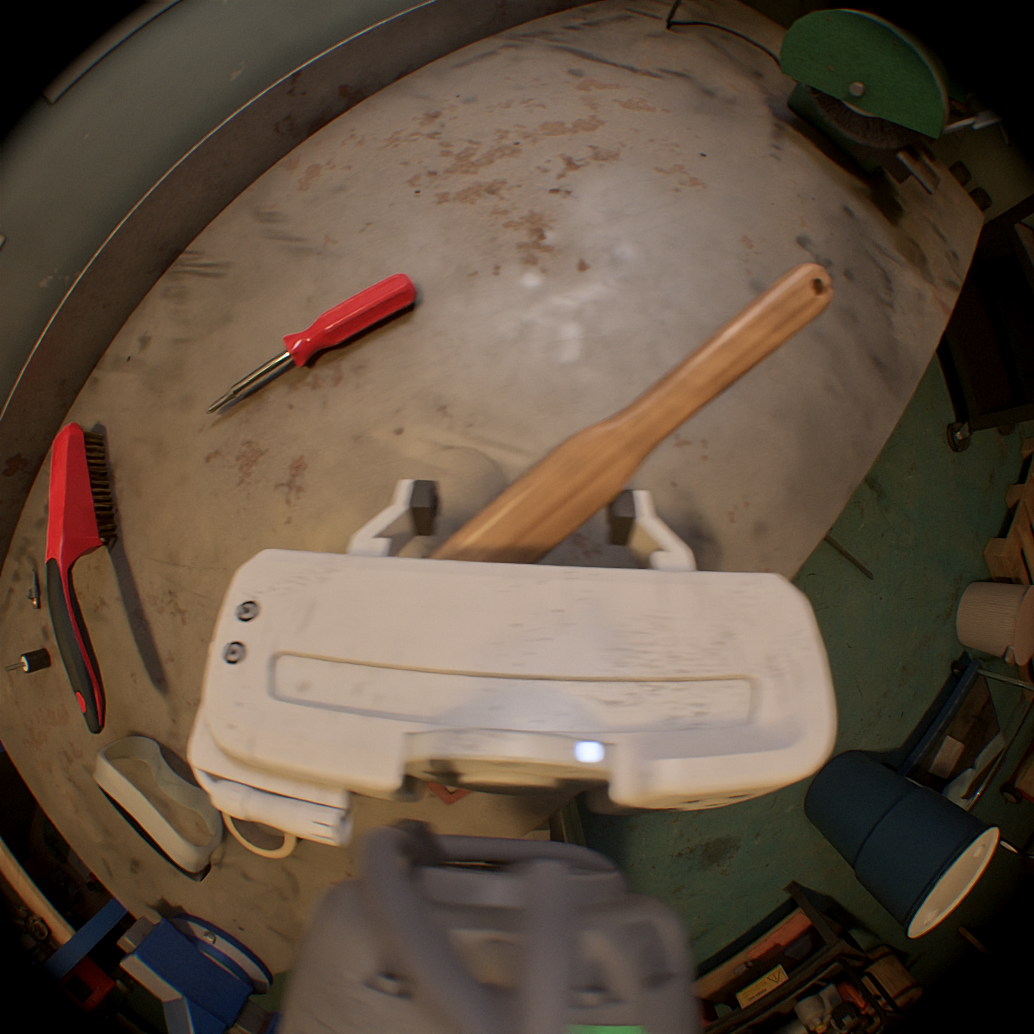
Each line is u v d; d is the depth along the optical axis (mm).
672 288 321
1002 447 1186
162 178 233
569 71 318
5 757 489
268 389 325
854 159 305
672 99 317
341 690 115
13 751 335
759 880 1218
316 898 331
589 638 124
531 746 92
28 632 331
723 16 312
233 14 140
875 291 319
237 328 324
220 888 333
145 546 327
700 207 320
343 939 58
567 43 317
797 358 321
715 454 323
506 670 118
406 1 231
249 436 325
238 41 172
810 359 321
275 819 98
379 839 56
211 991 249
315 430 325
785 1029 689
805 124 316
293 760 99
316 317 324
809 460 323
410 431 324
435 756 95
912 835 686
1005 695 1201
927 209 315
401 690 116
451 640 124
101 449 321
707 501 324
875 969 1046
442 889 73
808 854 1216
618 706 114
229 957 309
